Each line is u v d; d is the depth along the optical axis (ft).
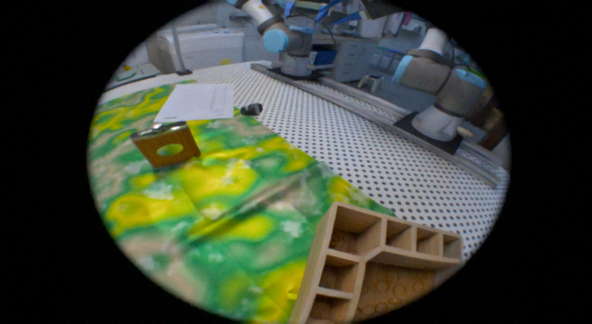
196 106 1.702
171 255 0.710
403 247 0.689
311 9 1.139
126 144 1.212
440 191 1.183
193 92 1.936
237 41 4.211
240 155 1.243
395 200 1.093
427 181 1.247
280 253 0.795
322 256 0.564
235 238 0.824
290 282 0.701
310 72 2.420
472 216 1.035
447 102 1.313
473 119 7.927
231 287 0.659
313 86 2.175
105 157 1.089
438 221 0.996
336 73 8.460
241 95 1.975
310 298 0.479
